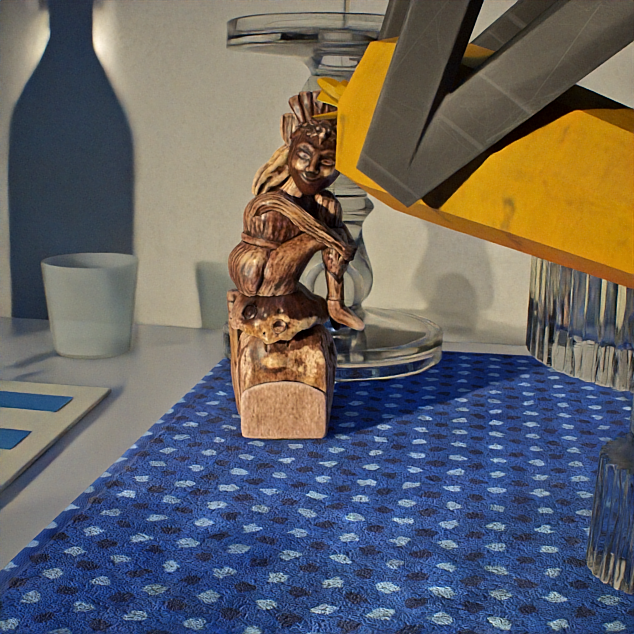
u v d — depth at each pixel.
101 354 0.556
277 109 0.642
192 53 0.642
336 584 0.280
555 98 0.129
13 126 0.671
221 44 0.637
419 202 0.149
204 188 0.660
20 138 0.672
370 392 0.479
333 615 0.261
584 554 0.299
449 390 0.485
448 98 0.134
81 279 0.688
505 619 0.258
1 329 0.612
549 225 0.136
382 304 0.660
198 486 0.353
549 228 0.136
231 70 0.640
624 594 0.270
